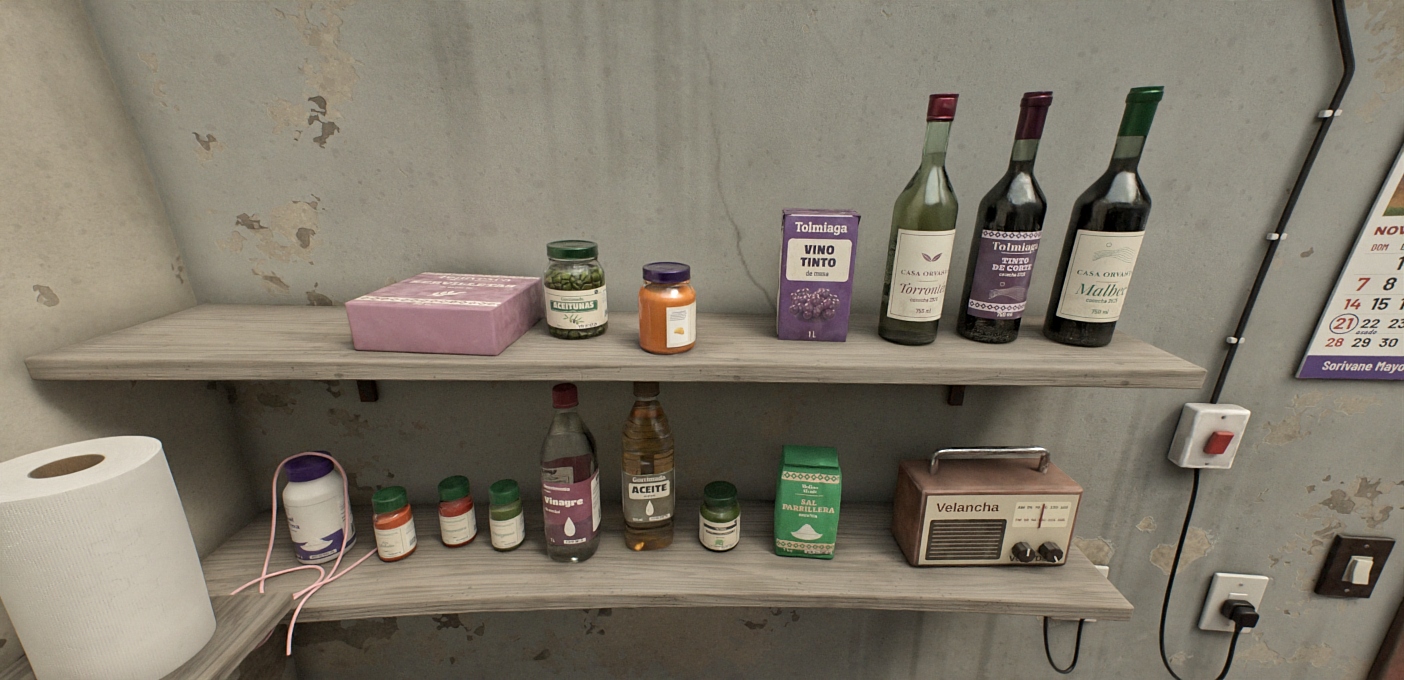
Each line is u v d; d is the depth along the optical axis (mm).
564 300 747
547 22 767
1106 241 729
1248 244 882
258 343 736
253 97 796
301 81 789
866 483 1011
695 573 848
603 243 861
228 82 790
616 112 802
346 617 810
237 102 798
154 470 635
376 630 1091
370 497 1000
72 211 741
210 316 826
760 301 896
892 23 774
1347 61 799
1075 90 807
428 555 886
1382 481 1014
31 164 707
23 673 690
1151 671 1149
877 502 1018
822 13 768
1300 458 1000
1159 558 1066
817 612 1103
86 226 754
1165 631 1118
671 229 856
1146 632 1120
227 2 762
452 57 780
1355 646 1124
